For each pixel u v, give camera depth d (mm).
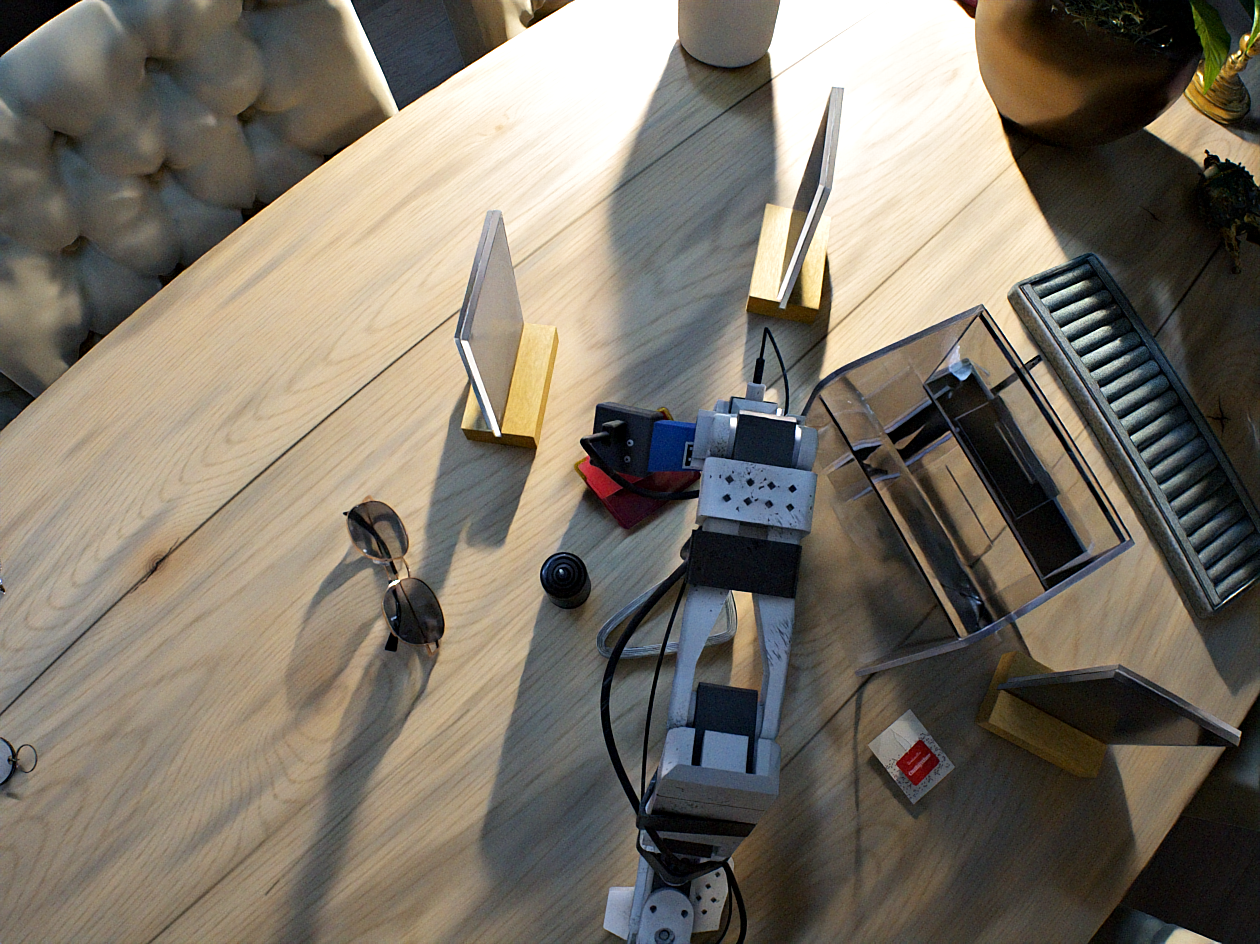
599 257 698
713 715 347
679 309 679
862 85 763
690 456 428
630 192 720
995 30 633
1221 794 640
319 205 725
